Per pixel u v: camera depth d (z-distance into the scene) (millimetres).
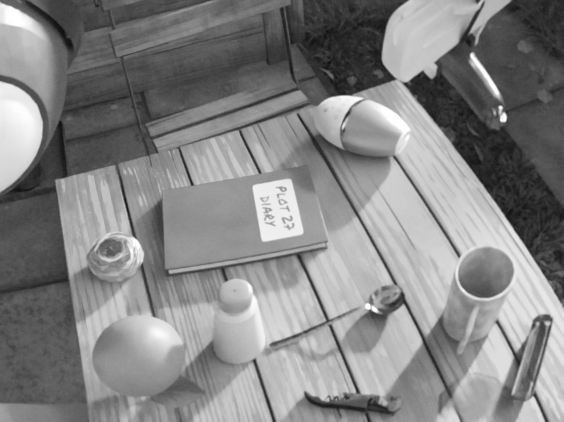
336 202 878
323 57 2333
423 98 1999
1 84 270
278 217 864
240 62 2357
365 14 2360
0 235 1995
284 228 845
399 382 612
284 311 754
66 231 972
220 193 933
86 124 2358
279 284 792
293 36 2429
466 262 636
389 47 614
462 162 855
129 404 701
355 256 789
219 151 1034
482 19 620
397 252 770
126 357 653
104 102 2440
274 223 857
